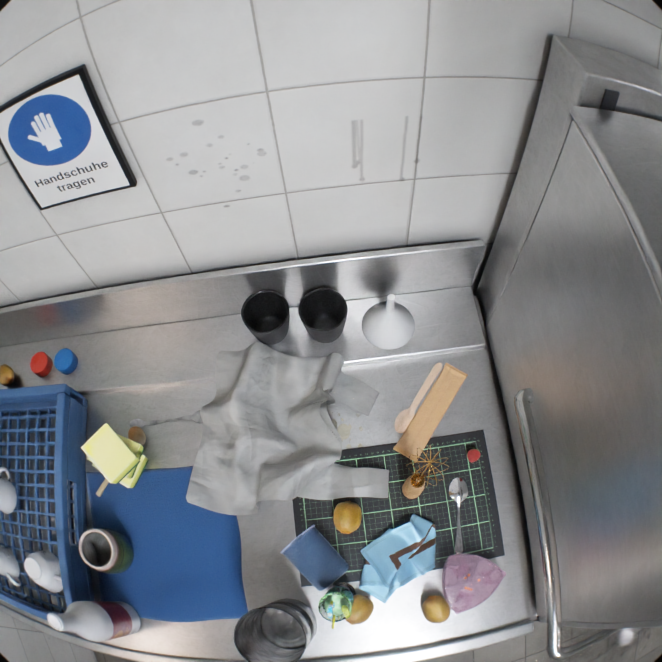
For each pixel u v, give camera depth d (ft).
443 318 3.261
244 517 2.829
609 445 1.694
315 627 2.420
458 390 3.102
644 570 1.281
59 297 2.962
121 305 3.093
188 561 2.713
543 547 2.170
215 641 2.481
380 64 1.856
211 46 1.679
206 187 2.404
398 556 2.591
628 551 1.454
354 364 3.200
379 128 2.184
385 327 3.114
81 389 3.176
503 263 2.871
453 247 2.945
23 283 2.863
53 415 3.105
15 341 3.329
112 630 2.101
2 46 1.227
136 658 2.345
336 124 2.140
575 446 2.016
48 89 1.599
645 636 4.102
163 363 3.230
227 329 3.313
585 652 4.316
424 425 2.991
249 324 3.120
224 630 2.516
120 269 2.912
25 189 2.146
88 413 3.160
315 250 2.994
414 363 3.199
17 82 1.518
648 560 1.271
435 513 2.769
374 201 2.648
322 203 2.621
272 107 2.012
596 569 1.720
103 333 3.357
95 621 1.991
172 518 2.834
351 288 3.235
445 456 2.915
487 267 3.186
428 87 1.980
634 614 1.230
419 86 1.973
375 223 2.820
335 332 3.031
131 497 2.895
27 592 2.542
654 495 1.322
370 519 2.780
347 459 2.945
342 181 2.485
